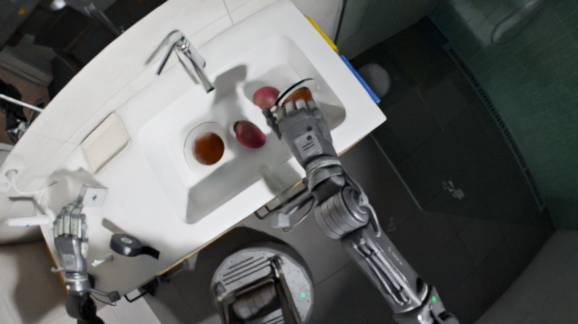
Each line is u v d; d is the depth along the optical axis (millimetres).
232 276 1156
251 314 1026
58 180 603
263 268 1162
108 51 463
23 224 469
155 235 602
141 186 619
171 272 1392
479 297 1357
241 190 664
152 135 690
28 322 550
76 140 612
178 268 1396
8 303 509
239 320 1024
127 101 650
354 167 1476
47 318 655
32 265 743
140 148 632
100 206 611
